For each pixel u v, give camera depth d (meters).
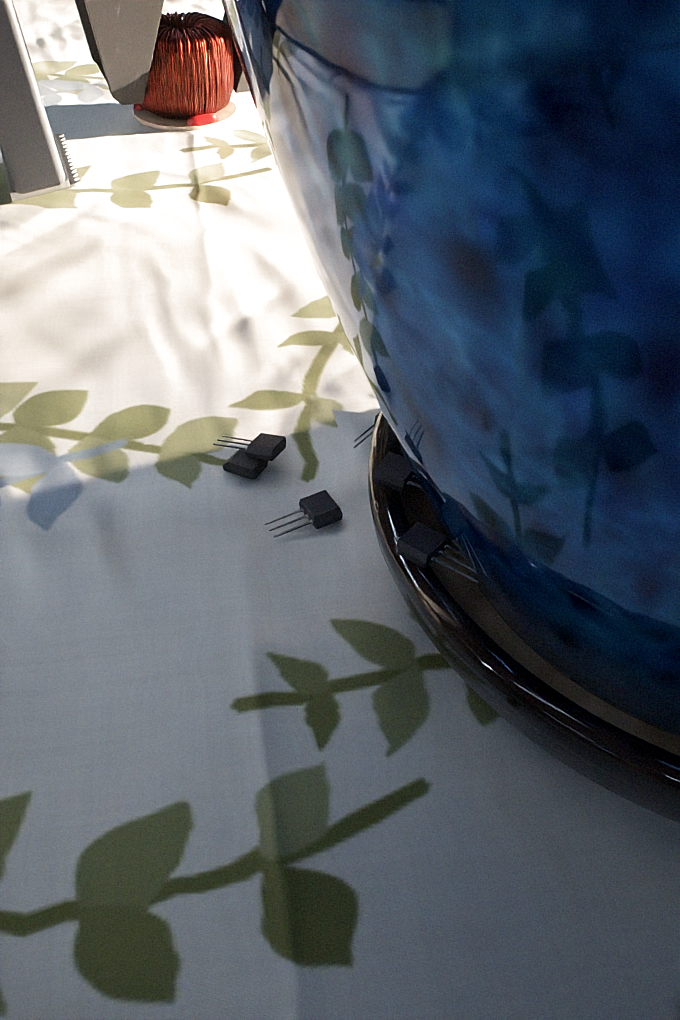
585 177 0.091
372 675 0.215
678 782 0.165
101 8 0.391
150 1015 0.160
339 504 0.256
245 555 0.242
